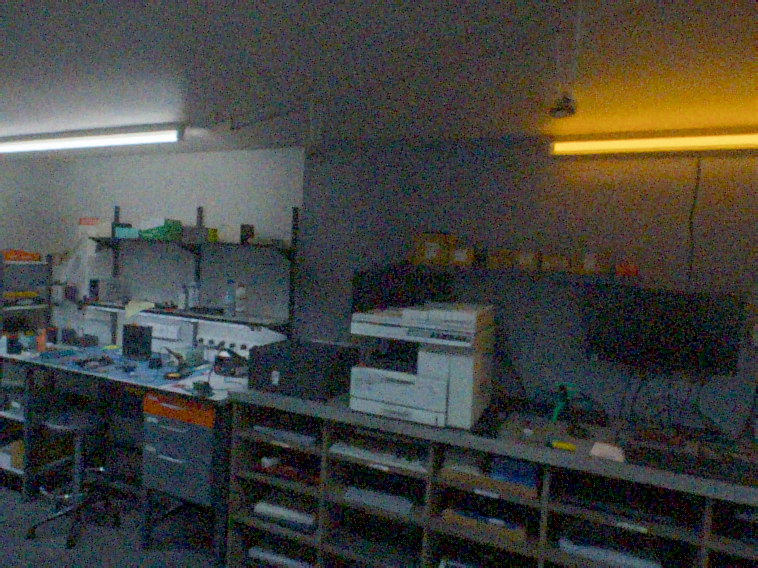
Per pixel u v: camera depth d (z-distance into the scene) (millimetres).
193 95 1916
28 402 2900
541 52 1370
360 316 1999
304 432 2251
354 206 2619
